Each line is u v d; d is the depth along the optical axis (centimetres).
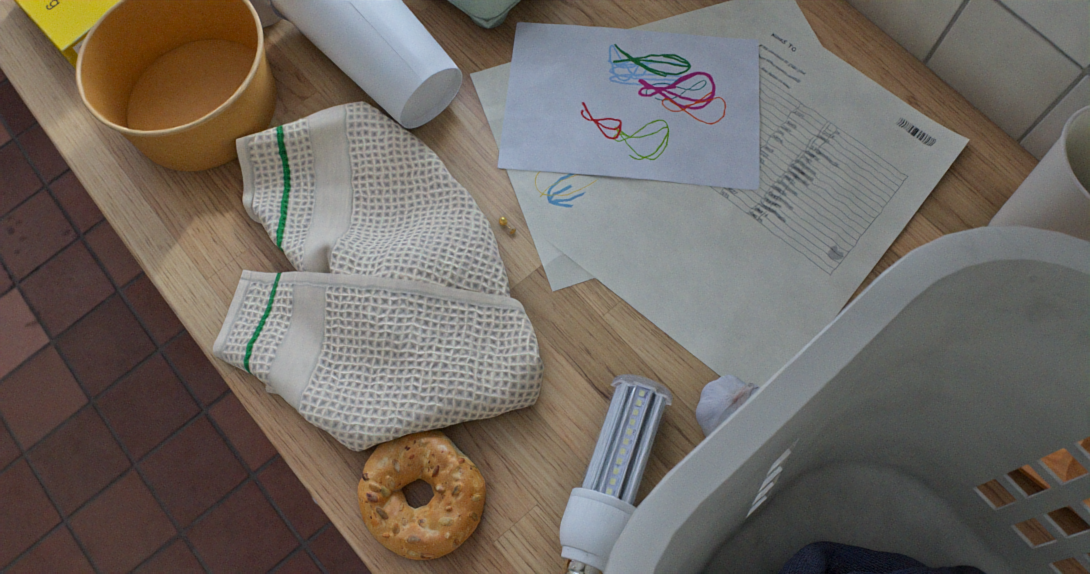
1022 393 45.8
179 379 154.4
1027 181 57.9
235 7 66.2
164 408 152.4
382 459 56.4
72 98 70.2
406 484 57.3
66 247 164.5
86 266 162.7
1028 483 57.8
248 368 59.6
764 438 35.3
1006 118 66.5
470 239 62.2
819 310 62.5
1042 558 52.3
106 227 165.7
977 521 55.5
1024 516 51.5
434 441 56.8
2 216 167.0
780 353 61.4
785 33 71.4
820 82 69.6
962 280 38.9
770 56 70.6
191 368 155.1
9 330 158.1
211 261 64.6
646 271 63.8
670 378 60.9
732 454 35.0
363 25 63.4
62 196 168.3
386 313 58.1
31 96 70.4
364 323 58.3
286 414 60.3
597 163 66.9
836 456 57.0
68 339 157.4
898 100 69.0
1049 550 51.4
